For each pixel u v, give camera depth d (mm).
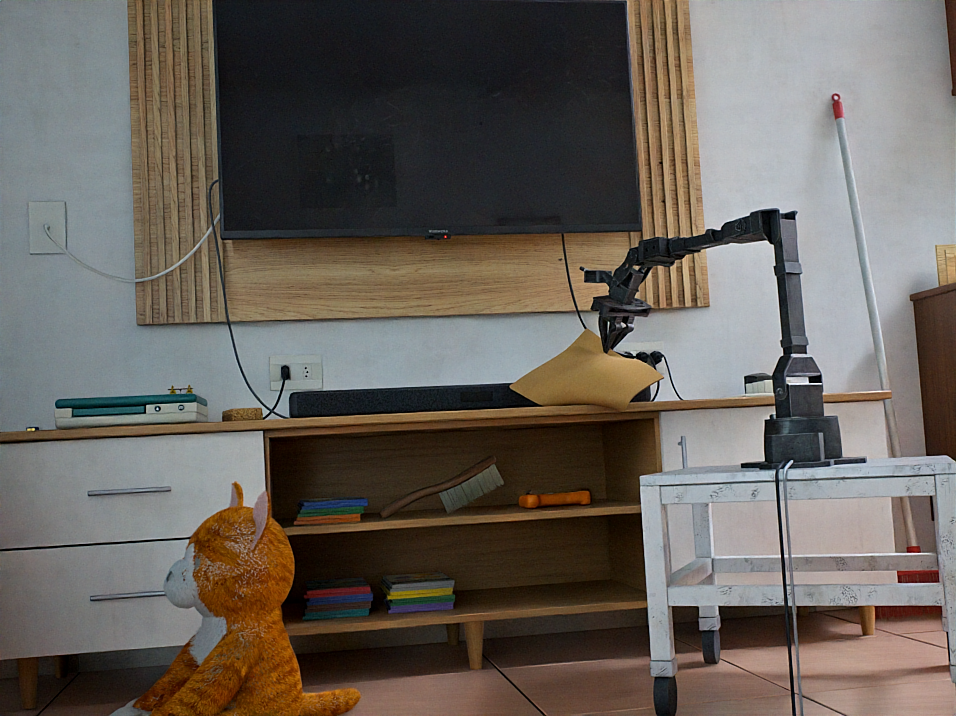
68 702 2152
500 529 2655
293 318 2592
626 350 2742
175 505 2139
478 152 2593
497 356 2698
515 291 2687
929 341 2827
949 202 2939
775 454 1779
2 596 2072
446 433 2654
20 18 2579
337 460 2605
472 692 2049
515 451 2678
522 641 2562
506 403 2389
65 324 2536
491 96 2610
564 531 2681
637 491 2461
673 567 2293
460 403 2370
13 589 2077
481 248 2682
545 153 2620
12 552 2082
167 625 2117
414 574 2478
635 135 2663
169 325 2575
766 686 1967
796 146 2879
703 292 2767
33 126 2563
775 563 2150
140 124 2564
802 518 2350
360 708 1966
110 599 2077
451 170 2578
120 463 2128
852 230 2885
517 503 2668
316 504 2281
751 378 2677
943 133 2954
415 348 2666
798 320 1960
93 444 2123
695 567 2042
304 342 2623
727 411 2342
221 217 2481
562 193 2618
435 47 2597
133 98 2575
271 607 1779
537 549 2666
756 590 1733
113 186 2581
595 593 2446
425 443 2643
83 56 2596
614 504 2401
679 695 1933
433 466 2642
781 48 2896
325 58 2551
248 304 2578
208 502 2149
